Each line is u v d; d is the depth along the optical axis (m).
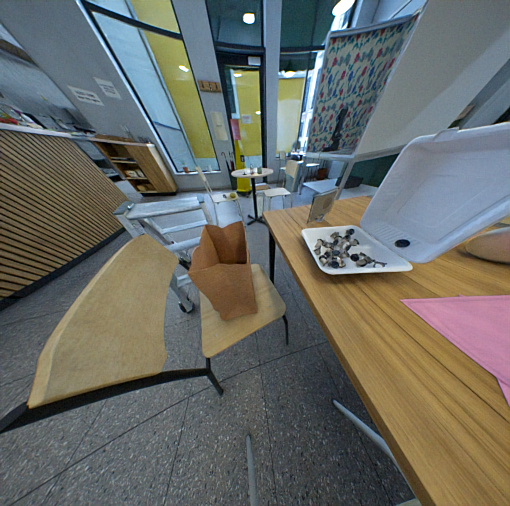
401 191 0.364
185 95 4.343
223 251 0.580
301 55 3.759
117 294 0.300
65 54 2.421
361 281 0.335
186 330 0.920
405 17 2.065
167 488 0.578
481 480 0.173
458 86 1.558
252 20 3.071
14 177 1.330
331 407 0.660
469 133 0.250
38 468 0.659
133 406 0.710
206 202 2.963
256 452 0.594
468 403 0.203
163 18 3.773
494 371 0.225
